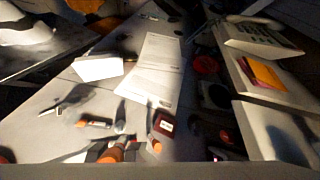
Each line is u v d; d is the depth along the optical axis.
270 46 0.221
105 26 0.922
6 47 0.355
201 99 0.313
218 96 0.323
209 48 0.591
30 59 0.349
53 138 0.191
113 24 0.979
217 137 0.197
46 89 0.242
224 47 0.259
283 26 0.291
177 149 0.230
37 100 0.224
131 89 0.297
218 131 0.200
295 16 0.273
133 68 0.351
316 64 0.235
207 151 0.243
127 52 0.398
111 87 0.287
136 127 0.238
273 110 0.169
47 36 0.417
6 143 0.173
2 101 0.682
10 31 0.324
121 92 0.283
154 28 0.590
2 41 0.362
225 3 0.760
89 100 0.250
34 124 0.197
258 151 0.121
